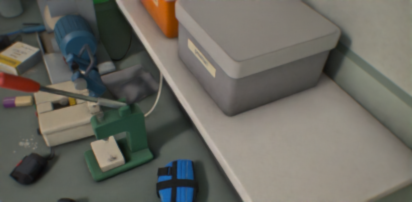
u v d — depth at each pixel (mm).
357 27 434
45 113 1027
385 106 431
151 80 1273
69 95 776
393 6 382
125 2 636
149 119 1141
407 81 393
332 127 434
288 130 428
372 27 414
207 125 430
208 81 454
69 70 1257
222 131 424
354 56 452
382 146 415
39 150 1041
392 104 421
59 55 1317
